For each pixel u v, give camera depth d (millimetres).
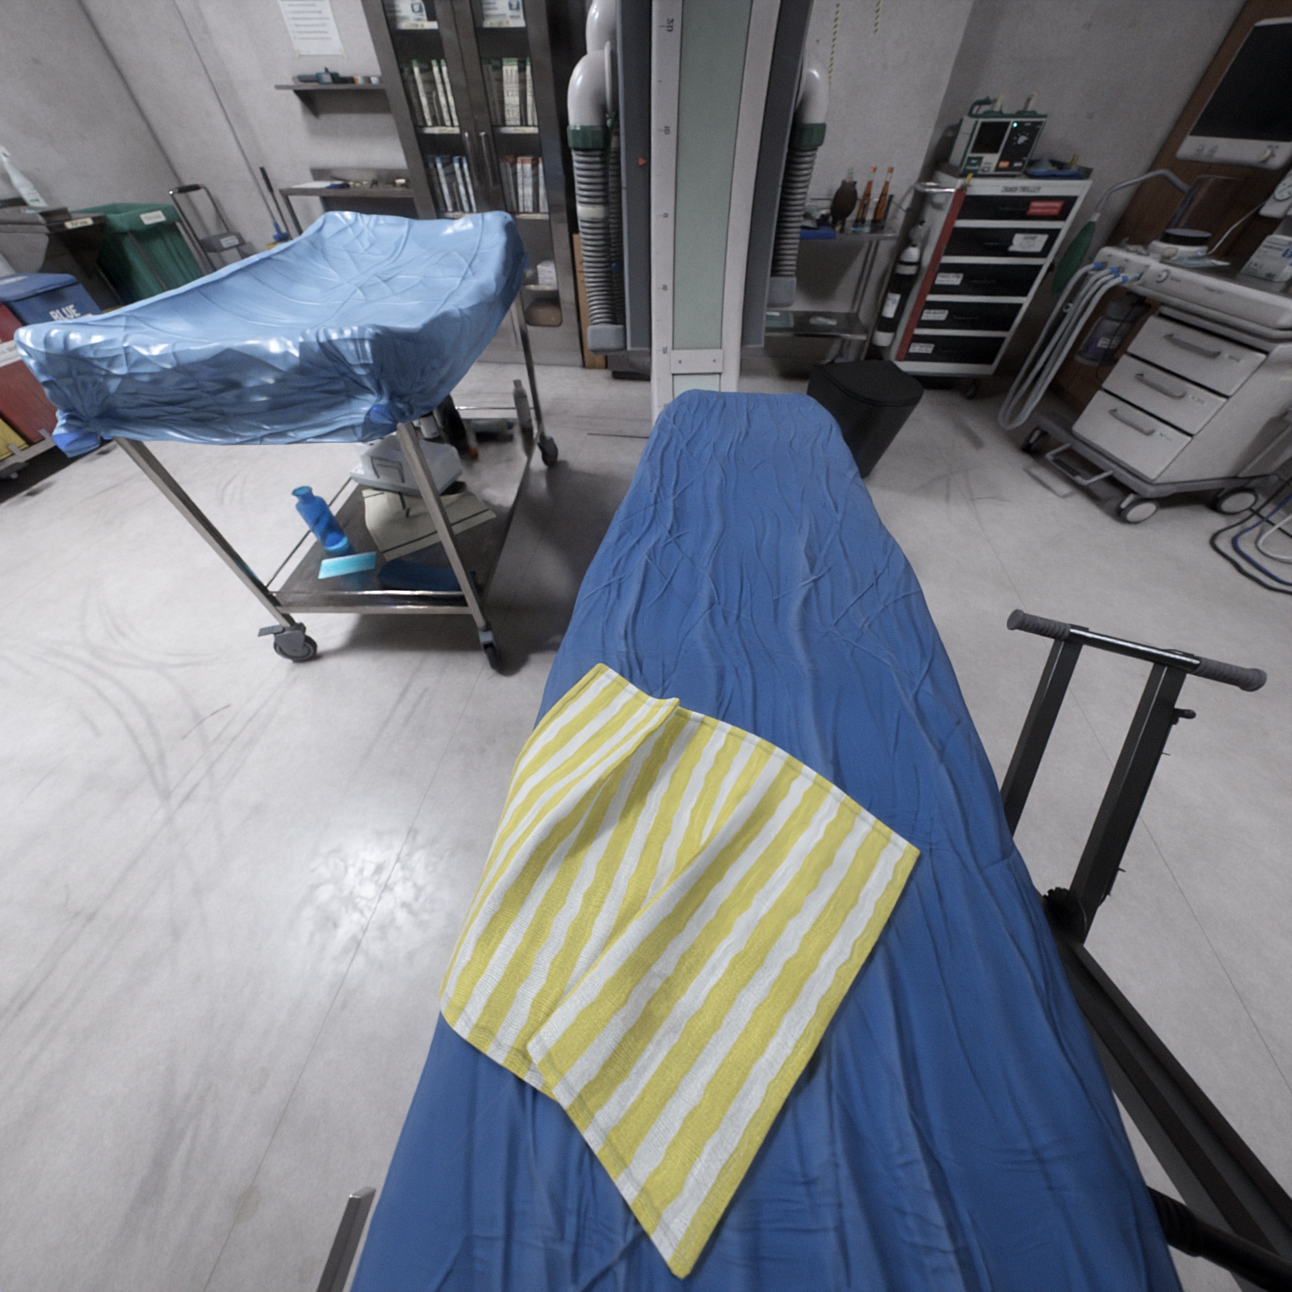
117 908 1151
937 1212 263
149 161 3041
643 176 1183
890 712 477
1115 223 2644
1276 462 1977
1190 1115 495
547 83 2355
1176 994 1029
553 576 1930
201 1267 798
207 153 3086
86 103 2721
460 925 1123
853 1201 266
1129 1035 585
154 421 1009
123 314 1044
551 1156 278
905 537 2083
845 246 2721
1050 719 796
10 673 1623
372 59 2677
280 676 1607
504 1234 260
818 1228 260
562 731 457
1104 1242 255
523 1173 275
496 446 2111
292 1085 944
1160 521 2148
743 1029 312
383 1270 254
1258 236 2009
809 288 2891
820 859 379
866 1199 267
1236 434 1850
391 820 1286
